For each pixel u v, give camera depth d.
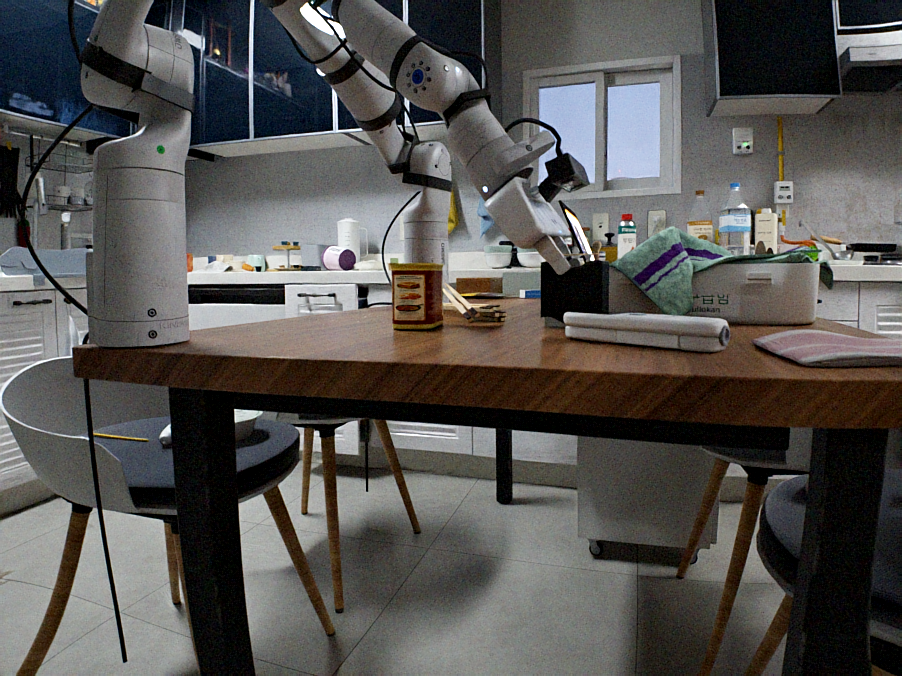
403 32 0.730
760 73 2.019
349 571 1.538
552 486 2.139
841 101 2.224
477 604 1.376
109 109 0.580
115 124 2.459
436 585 1.465
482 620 1.309
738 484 1.955
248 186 3.072
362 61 0.917
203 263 3.114
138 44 0.509
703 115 2.398
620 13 2.473
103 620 1.221
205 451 0.592
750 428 0.438
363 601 1.391
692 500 1.503
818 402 0.347
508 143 0.704
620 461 1.549
